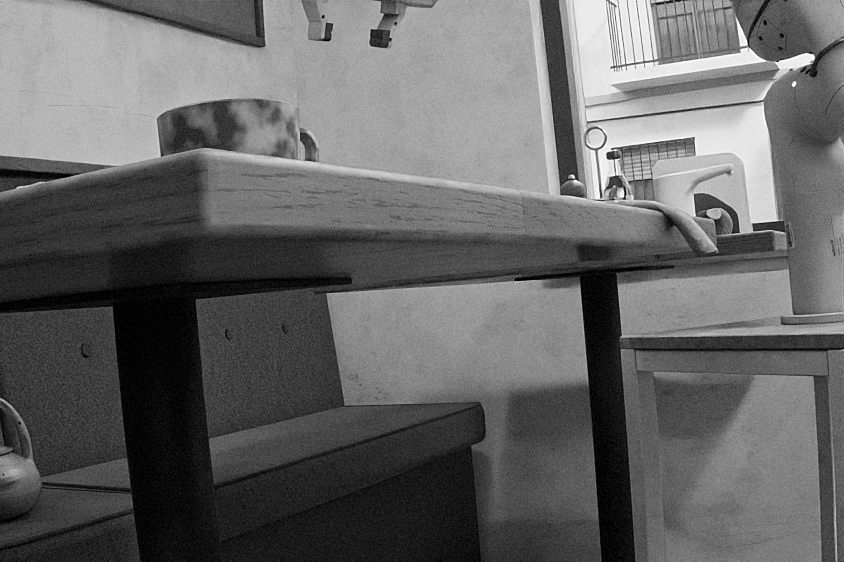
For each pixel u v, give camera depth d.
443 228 0.423
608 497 1.713
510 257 0.679
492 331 2.379
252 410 2.155
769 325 1.198
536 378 2.332
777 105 1.181
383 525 1.961
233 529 1.480
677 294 2.181
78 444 1.700
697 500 2.168
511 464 2.365
